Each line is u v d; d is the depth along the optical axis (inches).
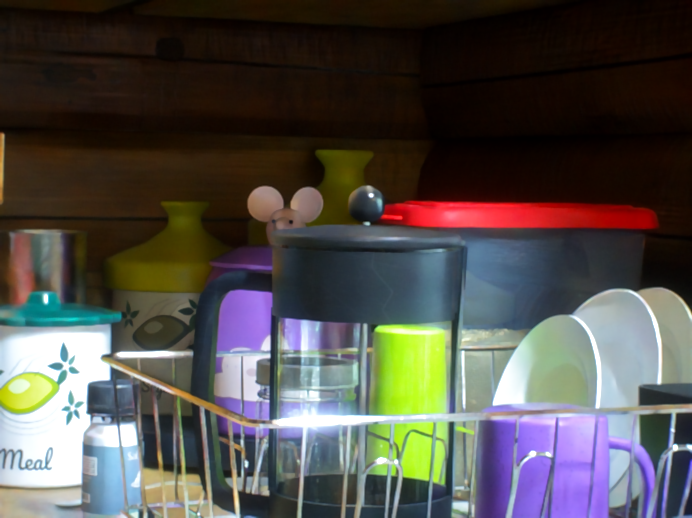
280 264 39.60
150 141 73.97
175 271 64.53
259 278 40.49
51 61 71.89
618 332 49.24
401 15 70.63
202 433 39.71
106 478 50.45
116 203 73.21
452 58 74.93
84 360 56.68
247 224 69.47
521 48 69.10
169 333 65.00
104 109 72.92
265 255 60.33
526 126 70.06
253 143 75.73
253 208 62.25
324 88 76.45
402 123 78.07
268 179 75.70
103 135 73.37
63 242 62.85
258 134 76.97
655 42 59.97
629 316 48.66
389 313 38.50
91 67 72.52
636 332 48.15
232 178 75.08
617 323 49.23
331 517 38.77
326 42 76.31
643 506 42.39
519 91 69.34
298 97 76.01
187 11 70.69
